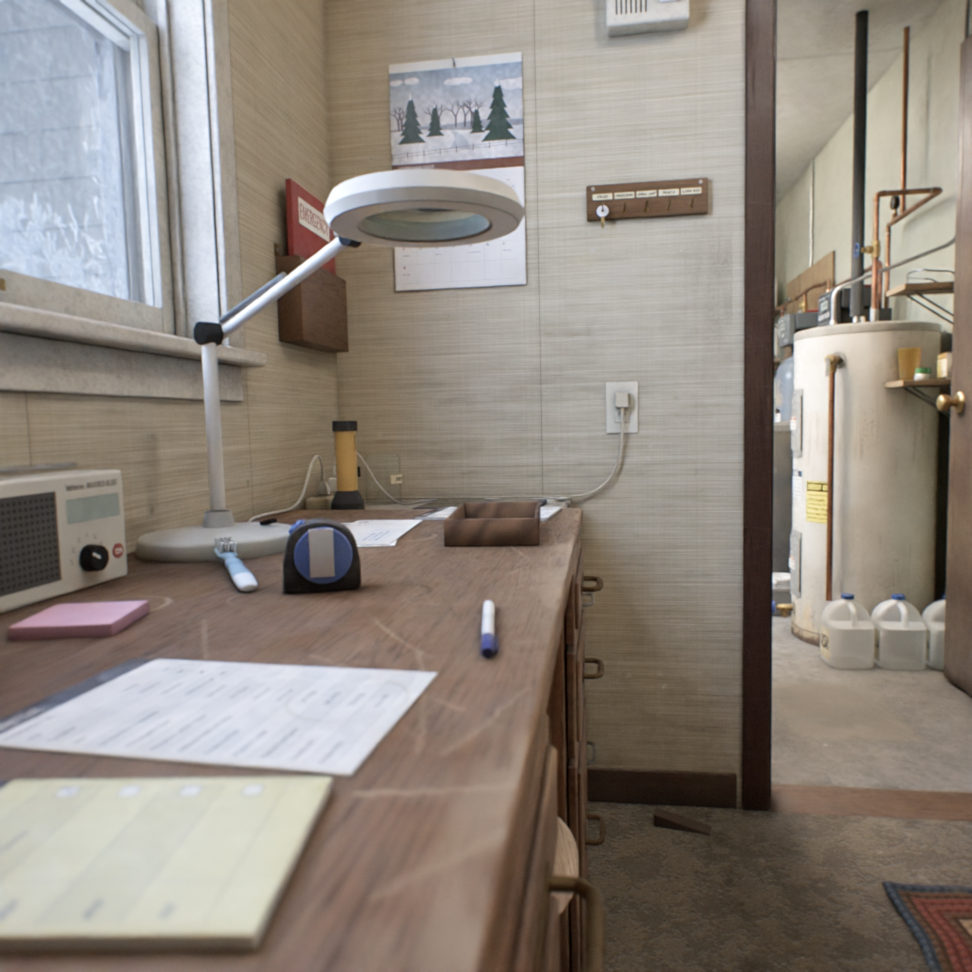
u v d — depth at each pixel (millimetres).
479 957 227
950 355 2600
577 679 1044
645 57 1658
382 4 1731
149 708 430
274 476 1464
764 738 1733
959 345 2424
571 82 1685
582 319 1726
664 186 1662
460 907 249
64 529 739
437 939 234
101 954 231
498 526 963
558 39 1682
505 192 696
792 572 3111
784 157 4657
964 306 2389
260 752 369
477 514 1160
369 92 1752
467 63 1710
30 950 232
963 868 1513
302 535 714
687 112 1656
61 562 735
